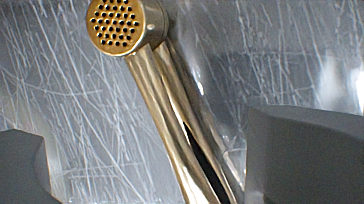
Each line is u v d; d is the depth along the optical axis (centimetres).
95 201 25.5
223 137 22.3
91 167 25.1
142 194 24.5
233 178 22.6
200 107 22.3
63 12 23.5
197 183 19.2
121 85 23.4
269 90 21.1
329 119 8.1
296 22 20.0
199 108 22.4
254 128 10.7
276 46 20.5
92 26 19.3
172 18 21.8
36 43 24.5
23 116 25.8
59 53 24.1
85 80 24.0
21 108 25.7
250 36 20.8
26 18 24.3
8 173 5.6
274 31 20.4
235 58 21.2
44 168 7.4
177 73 21.7
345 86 20.0
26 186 5.1
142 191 24.4
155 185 24.1
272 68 20.8
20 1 24.2
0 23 24.9
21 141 7.7
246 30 20.8
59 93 24.7
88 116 24.4
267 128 9.1
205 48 21.6
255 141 10.6
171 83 21.5
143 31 18.5
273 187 9.2
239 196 22.7
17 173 5.5
